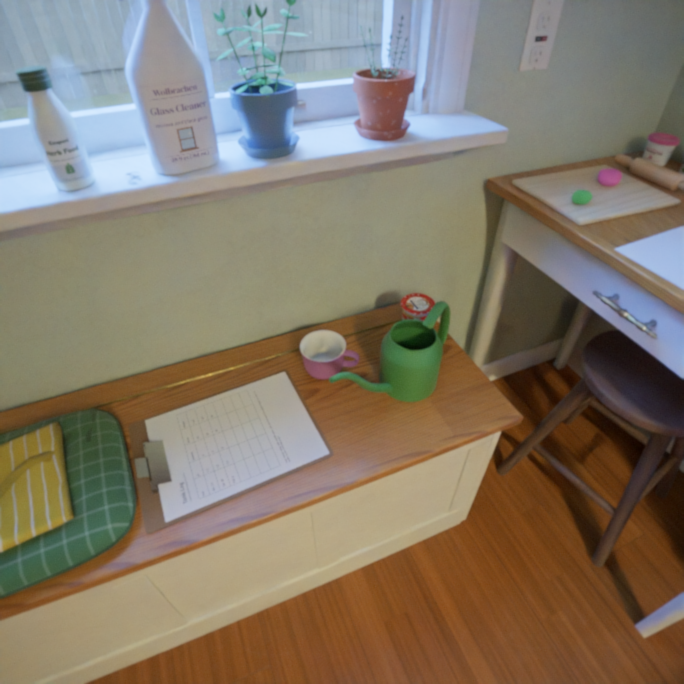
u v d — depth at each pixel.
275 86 0.607
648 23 0.856
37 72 0.479
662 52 0.915
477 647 0.916
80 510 0.637
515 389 1.456
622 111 0.977
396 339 0.871
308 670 0.890
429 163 0.871
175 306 0.853
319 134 0.713
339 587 1.011
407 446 0.763
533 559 1.050
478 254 1.091
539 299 1.319
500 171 0.952
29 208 0.532
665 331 0.681
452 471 0.913
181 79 0.528
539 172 0.958
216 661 0.903
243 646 0.923
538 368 1.526
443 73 0.752
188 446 0.762
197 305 0.871
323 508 0.779
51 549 0.595
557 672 0.878
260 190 0.758
